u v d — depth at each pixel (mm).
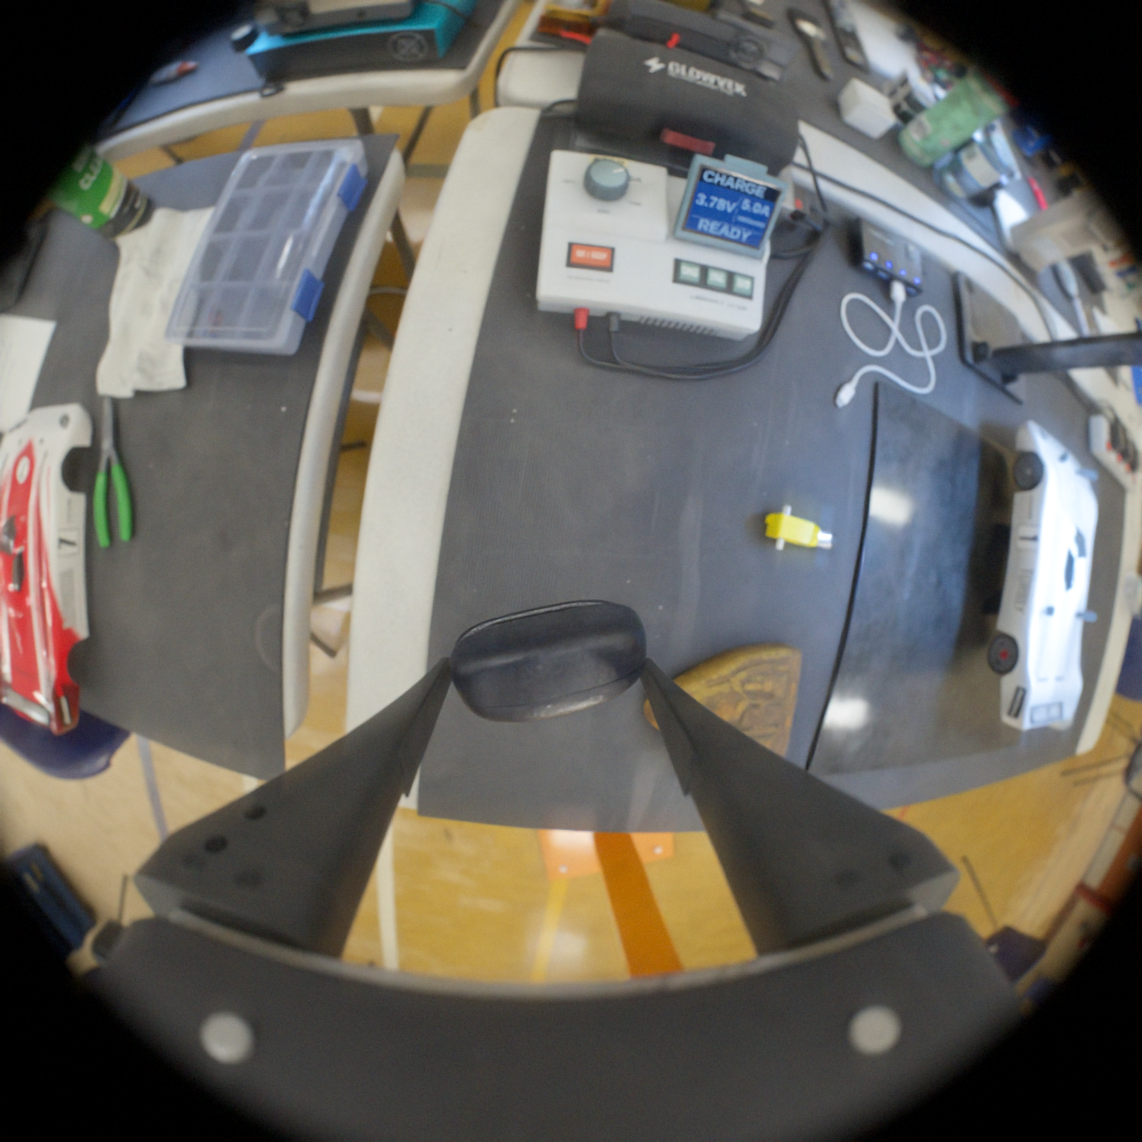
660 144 264
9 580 223
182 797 1038
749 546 370
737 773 85
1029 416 407
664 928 730
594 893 1228
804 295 353
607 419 346
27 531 240
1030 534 319
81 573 292
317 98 286
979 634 416
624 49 204
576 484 348
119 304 269
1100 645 496
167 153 704
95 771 314
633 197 266
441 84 297
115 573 303
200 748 332
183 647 321
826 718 394
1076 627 324
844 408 369
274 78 252
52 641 252
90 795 982
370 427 1015
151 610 313
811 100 327
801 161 340
